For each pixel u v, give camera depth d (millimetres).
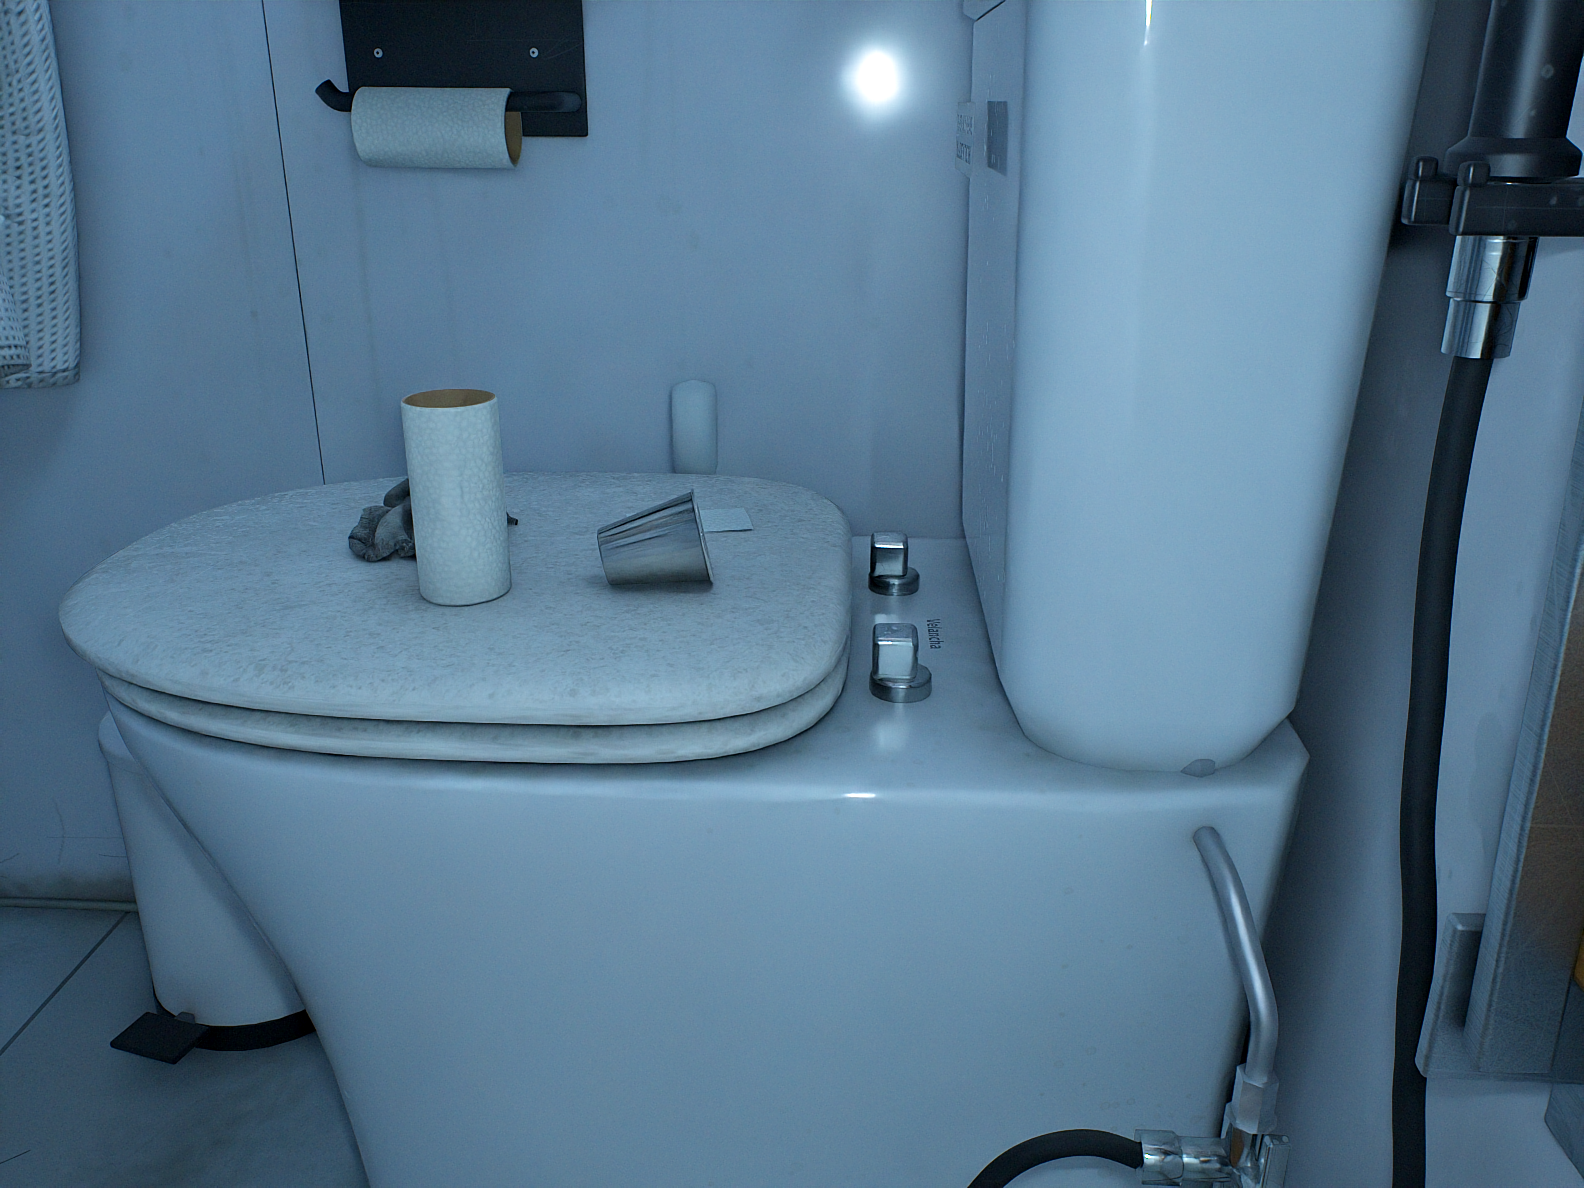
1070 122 483
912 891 591
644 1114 687
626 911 610
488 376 981
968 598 785
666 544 648
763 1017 644
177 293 974
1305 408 507
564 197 931
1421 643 423
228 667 585
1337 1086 604
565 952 628
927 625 743
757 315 952
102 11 906
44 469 1031
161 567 700
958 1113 672
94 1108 941
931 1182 696
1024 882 585
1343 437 525
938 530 1002
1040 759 593
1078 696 562
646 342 965
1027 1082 658
